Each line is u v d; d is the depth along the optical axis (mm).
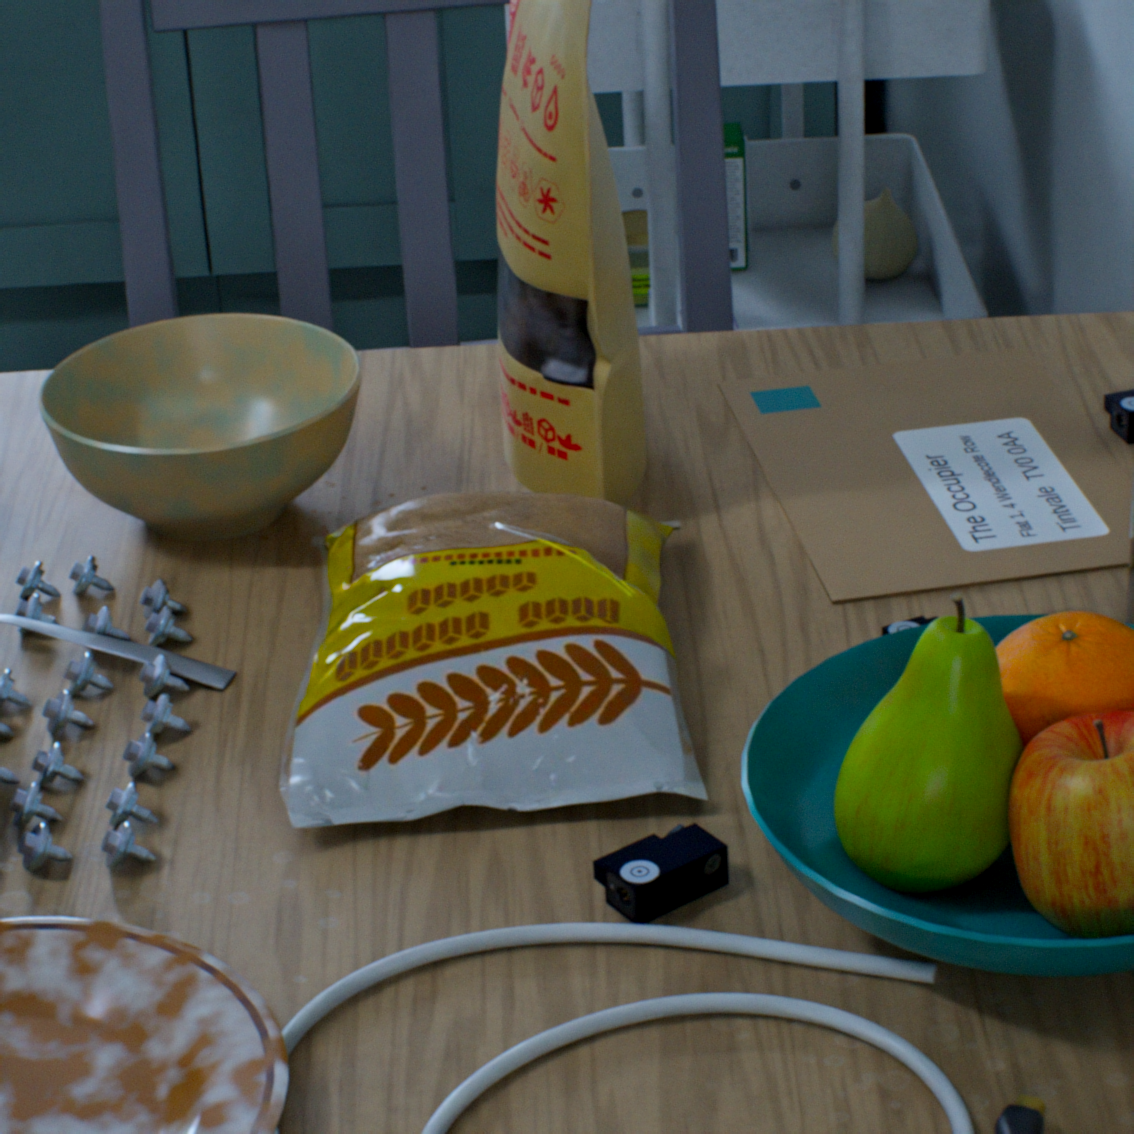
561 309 1291
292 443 1256
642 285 2376
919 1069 938
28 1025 981
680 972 1001
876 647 1106
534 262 1269
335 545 1223
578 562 1163
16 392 1459
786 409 1393
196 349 1369
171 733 1158
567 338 1295
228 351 1369
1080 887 967
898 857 1004
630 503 1318
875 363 1440
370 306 3212
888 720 1006
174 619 1241
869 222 2385
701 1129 925
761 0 2016
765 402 1401
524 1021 981
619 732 1105
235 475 1251
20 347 3221
